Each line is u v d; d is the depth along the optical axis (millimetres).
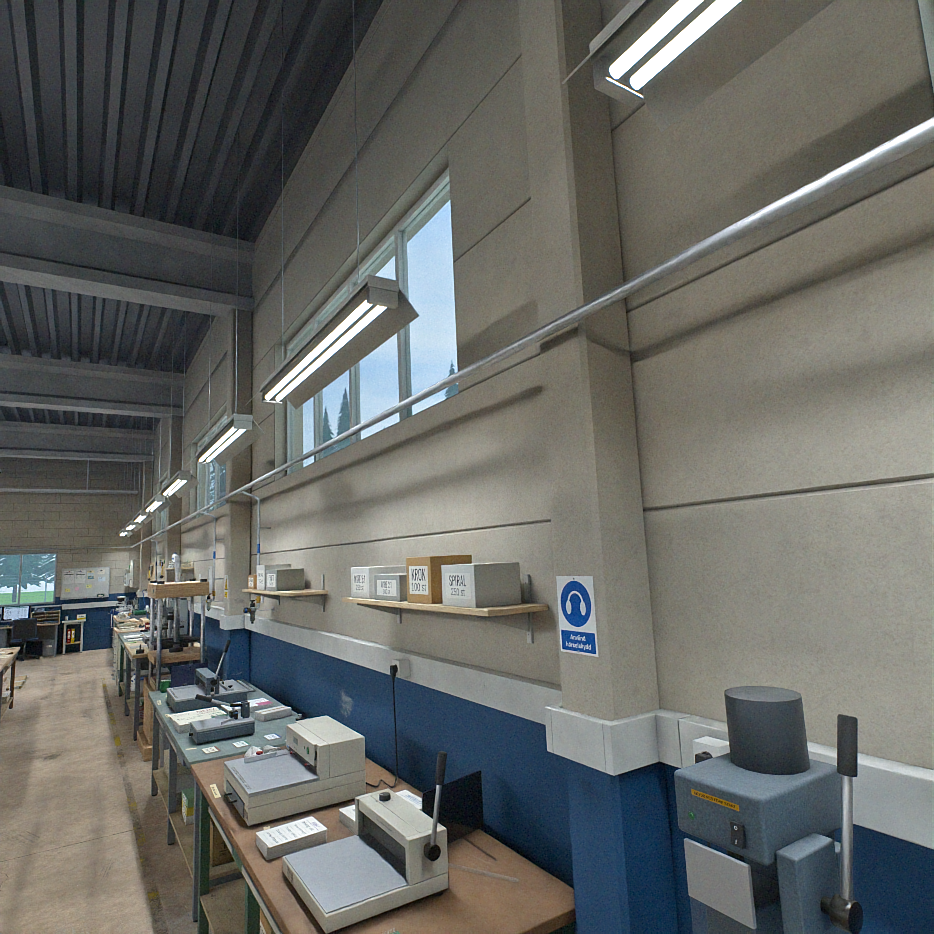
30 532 14302
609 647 1602
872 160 1020
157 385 9996
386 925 1683
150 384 9942
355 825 2122
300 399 3325
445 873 1837
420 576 2393
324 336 2565
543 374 1852
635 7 1012
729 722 1115
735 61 1129
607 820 1563
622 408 1759
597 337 1746
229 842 2362
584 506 1679
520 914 1706
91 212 5392
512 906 1747
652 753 1589
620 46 1157
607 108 1919
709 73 1167
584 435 1690
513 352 1879
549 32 1893
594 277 1775
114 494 15322
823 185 1087
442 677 2556
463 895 1815
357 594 2925
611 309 1795
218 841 3331
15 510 14211
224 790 2718
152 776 4943
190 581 6872
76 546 14742
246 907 2232
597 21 1955
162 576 11173
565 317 1660
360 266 3965
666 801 1631
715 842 1010
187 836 3696
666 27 1072
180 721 3846
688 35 1094
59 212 5274
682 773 1073
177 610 6518
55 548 14445
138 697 6658
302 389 3229
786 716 1054
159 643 6067
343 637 3571
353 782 2572
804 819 998
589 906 1604
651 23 1109
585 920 1615
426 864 1808
